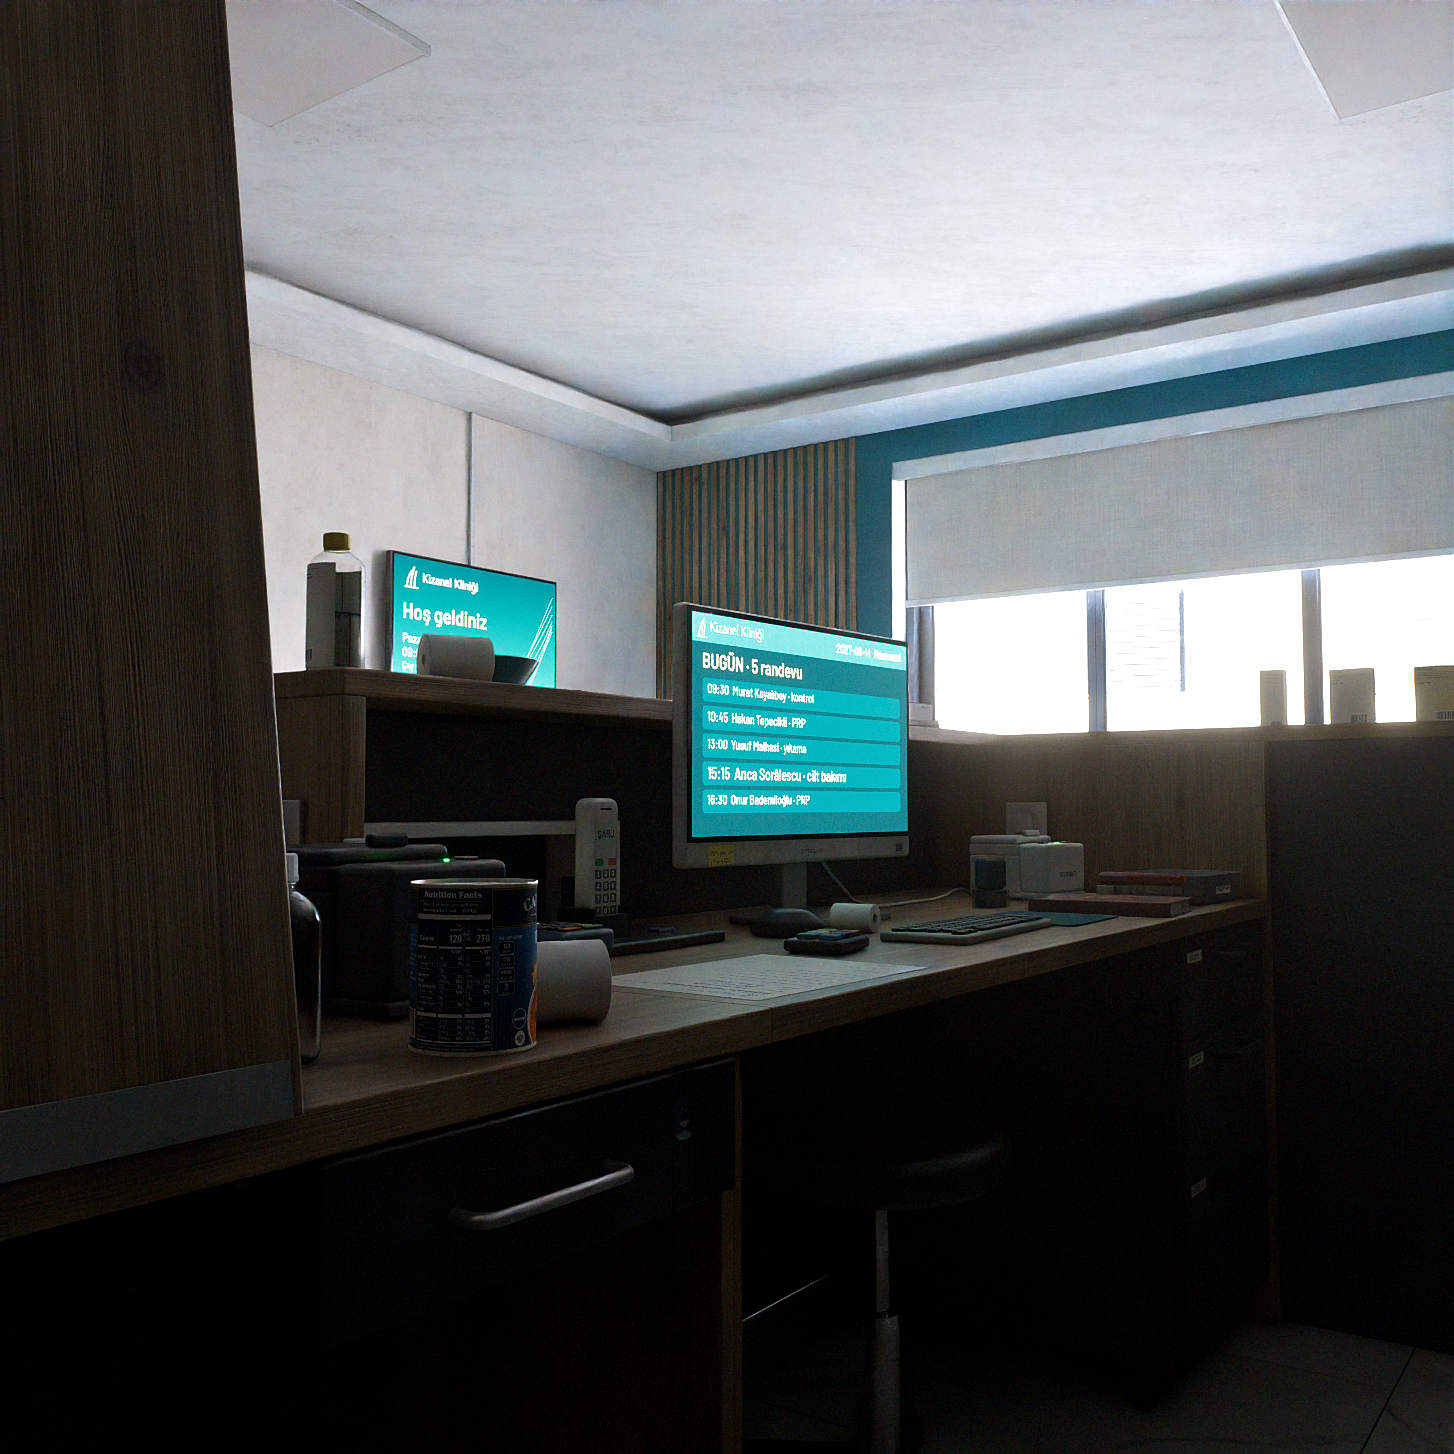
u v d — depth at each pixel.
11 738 0.625
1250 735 2.477
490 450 5.978
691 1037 1.032
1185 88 3.514
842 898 2.443
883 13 3.180
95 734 0.659
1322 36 3.232
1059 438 5.697
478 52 3.344
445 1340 1.282
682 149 3.838
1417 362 4.918
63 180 0.696
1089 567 5.649
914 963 1.436
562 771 1.883
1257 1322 2.392
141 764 0.676
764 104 3.592
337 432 5.301
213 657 0.720
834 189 4.088
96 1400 1.417
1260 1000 2.396
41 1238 0.909
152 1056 0.654
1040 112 3.635
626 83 3.488
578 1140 0.920
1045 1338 2.132
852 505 6.253
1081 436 5.642
